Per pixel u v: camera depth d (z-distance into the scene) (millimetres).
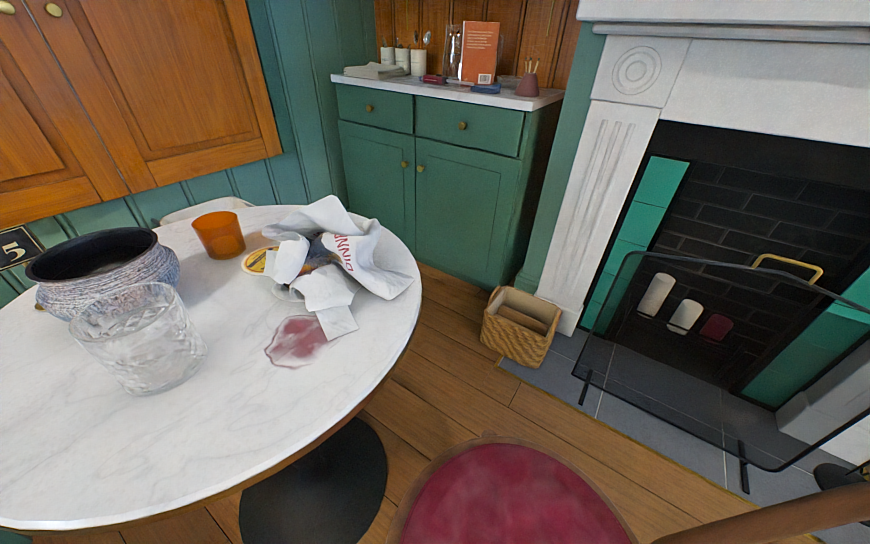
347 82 1454
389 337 434
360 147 1597
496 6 1355
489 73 1287
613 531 483
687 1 682
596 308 1353
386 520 865
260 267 545
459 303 1568
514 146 1166
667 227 1325
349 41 1610
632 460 1010
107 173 1023
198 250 583
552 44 1308
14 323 431
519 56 1395
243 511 858
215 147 1254
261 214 701
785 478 983
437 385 1201
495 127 1172
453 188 1399
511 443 601
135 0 947
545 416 1117
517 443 601
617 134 968
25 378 366
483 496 509
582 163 1063
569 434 1069
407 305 485
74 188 975
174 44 1051
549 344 1314
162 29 1015
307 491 863
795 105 751
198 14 1075
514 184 1235
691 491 946
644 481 963
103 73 950
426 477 550
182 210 1203
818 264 1120
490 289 1630
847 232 1044
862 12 572
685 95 848
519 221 1446
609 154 1002
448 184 1404
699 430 1034
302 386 370
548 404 1154
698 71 814
